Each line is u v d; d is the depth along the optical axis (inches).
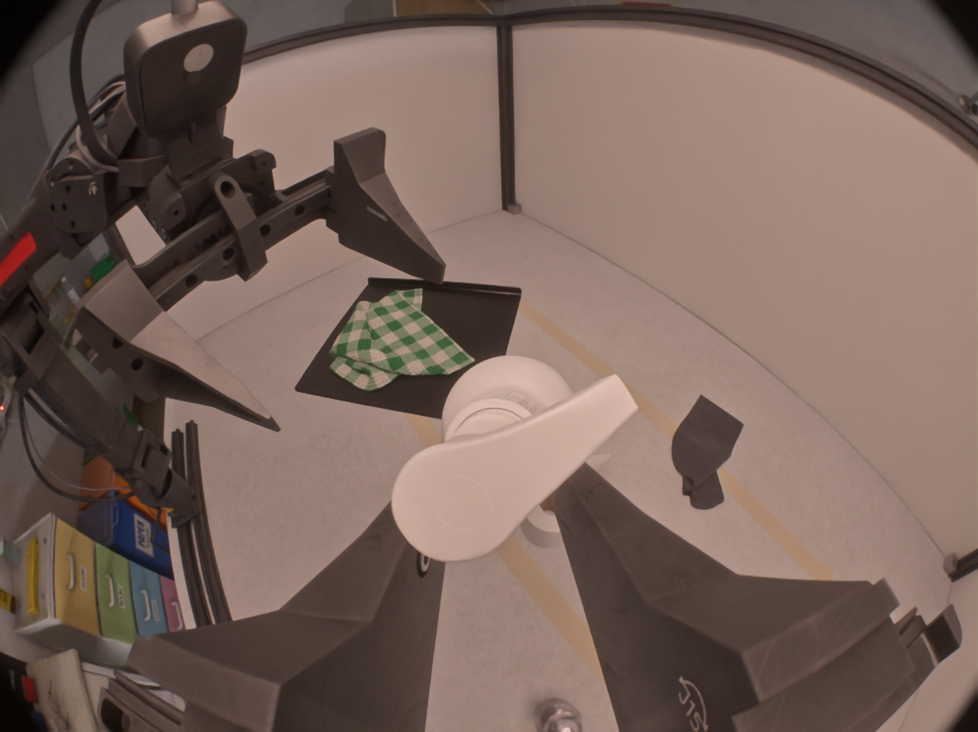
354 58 20.69
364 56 21.01
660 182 23.36
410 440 20.06
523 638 12.97
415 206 34.21
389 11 43.69
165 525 44.17
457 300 28.35
